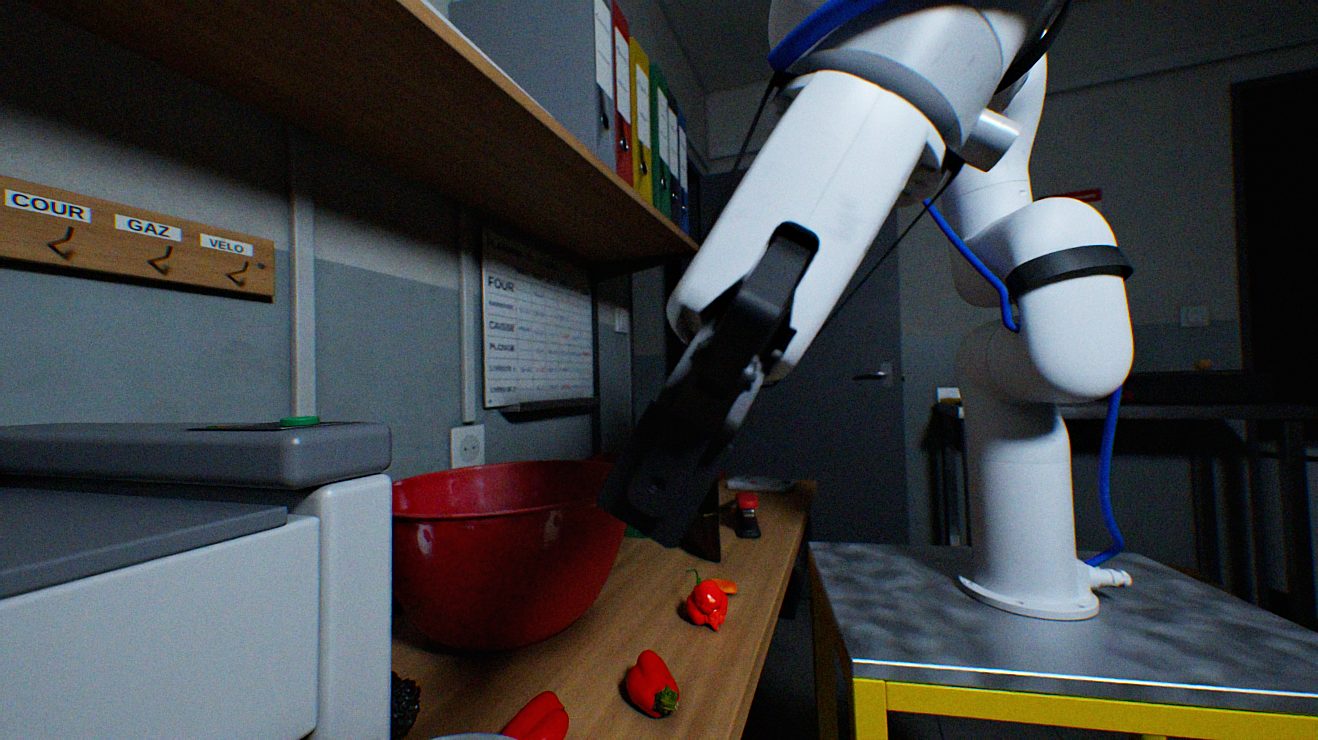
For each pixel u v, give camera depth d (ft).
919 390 7.707
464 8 2.979
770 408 7.877
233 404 2.014
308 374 2.237
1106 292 1.568
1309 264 14.312
